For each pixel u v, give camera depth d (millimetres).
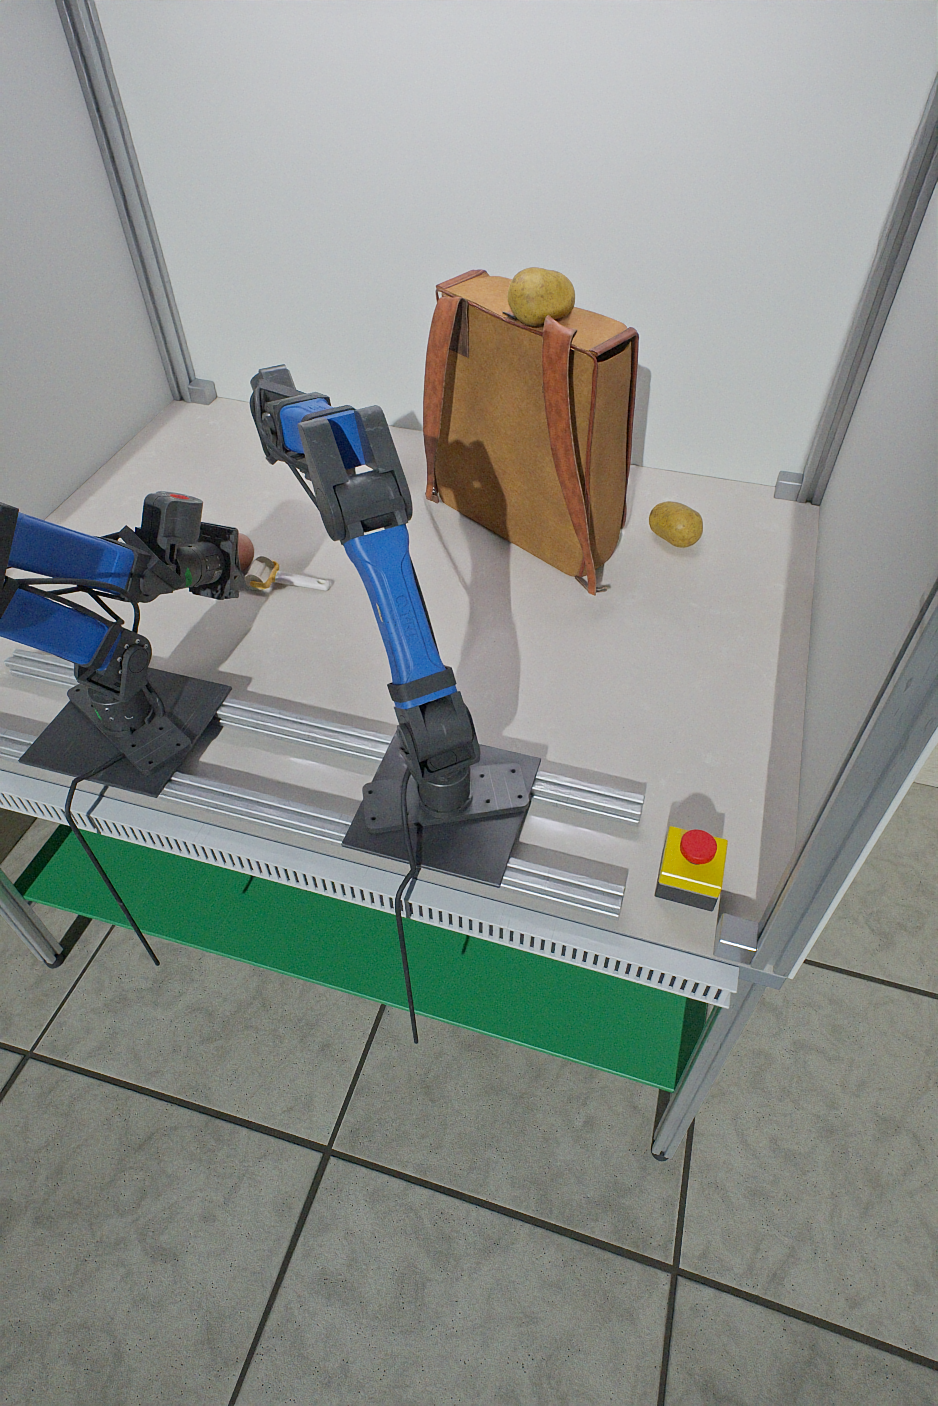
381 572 935
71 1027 1685
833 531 1322
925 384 941
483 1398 1314
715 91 1199
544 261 1417
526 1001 1470
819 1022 1688
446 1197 1487
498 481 1395
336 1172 1513
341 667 1272
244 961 1525
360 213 1451
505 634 1319
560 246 1394
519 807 1047
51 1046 1661
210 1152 1536
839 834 768
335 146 1389
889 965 1768
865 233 1264
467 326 1253
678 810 1099
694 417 1530
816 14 1117
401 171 1386
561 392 1144
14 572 1418
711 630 1324
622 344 1201
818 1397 1317
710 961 965
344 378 1681
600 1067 1398
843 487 1326
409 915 1046
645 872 1038
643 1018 1451
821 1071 1627
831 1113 1579
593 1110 1580
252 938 1550
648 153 1271
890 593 874
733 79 1184
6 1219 1473
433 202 1404
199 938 1550
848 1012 1702
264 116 1390
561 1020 1449
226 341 1701
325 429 908
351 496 915
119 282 1573
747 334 1407
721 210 1295
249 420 1740
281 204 1480
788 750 1164
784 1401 1314
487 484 1418
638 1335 1363
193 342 1725
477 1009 1461
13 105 1295
